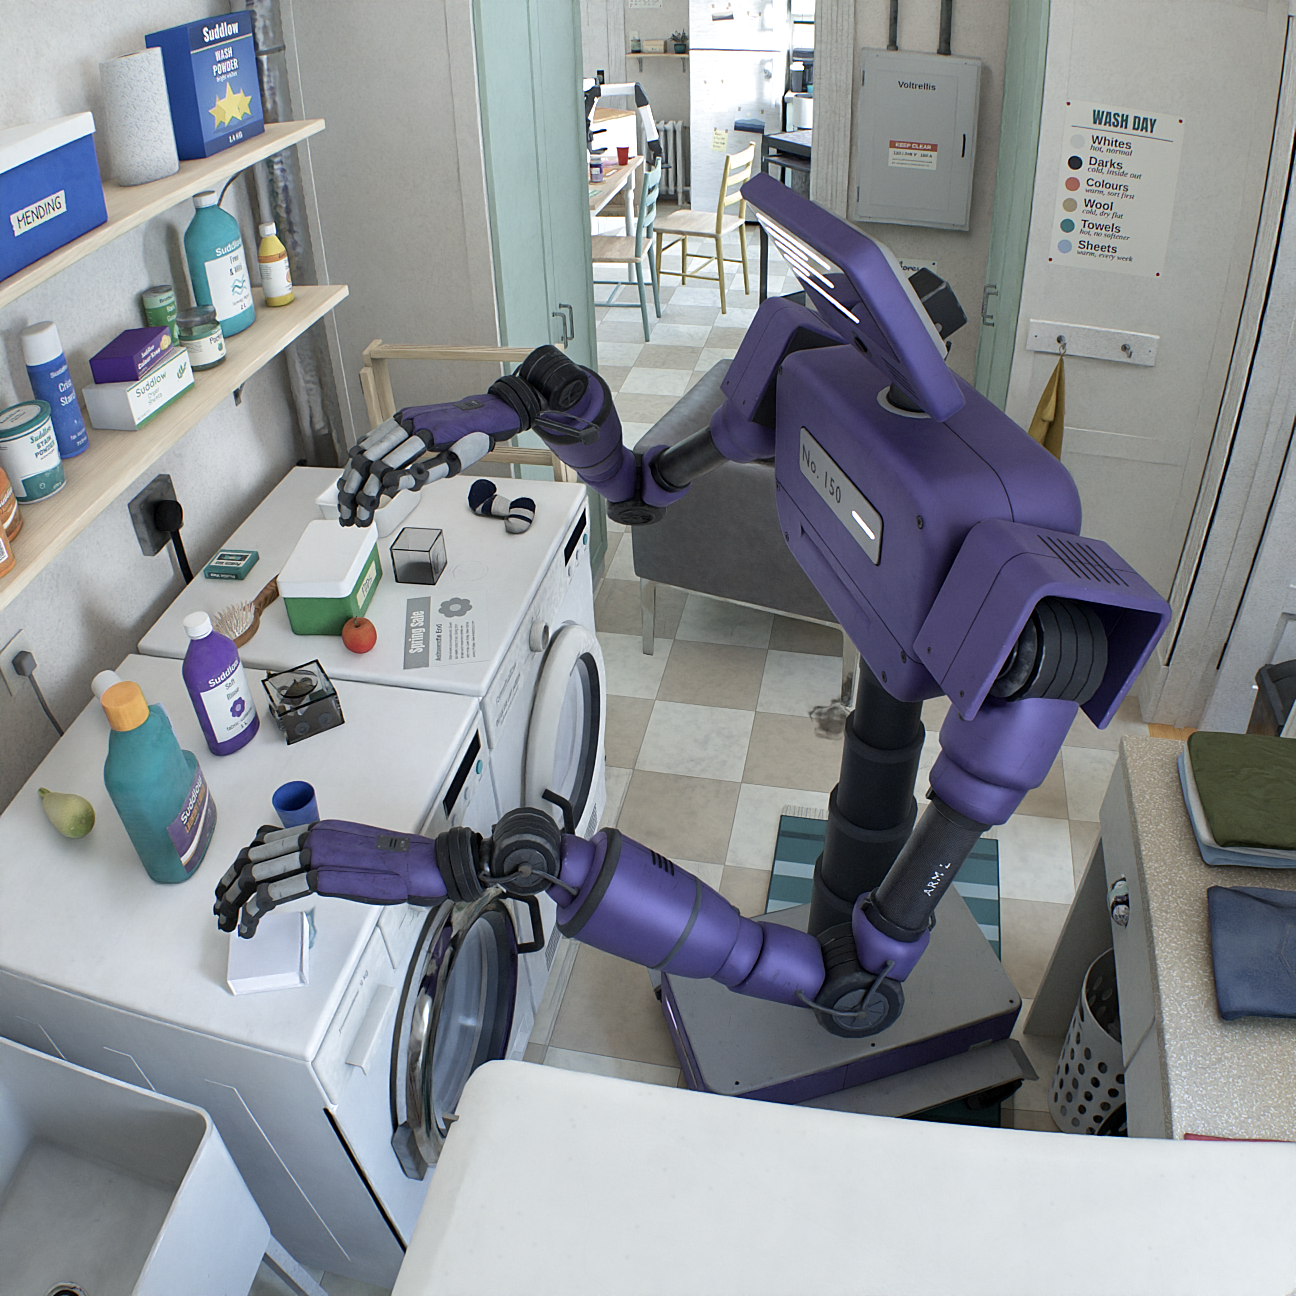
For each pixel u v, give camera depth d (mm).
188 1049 1319
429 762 1632
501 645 1855
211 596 2000
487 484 2200
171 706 1748
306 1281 1603
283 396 2451
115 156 1571
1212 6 1954
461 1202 315
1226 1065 1249
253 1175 1590
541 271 2644
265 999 1295
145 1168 1462
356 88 2109
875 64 2949
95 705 1754
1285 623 2725
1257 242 2265
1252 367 2365
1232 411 2484
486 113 2115
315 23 2022
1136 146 2216
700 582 3123
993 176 3172
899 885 1275
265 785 1598
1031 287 2499
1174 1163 311
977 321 3495
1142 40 2055
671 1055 2307
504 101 2208
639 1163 326
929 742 3064
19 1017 1431
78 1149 1506
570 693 2470
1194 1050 1273
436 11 1975
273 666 1841
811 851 2753
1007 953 2481
